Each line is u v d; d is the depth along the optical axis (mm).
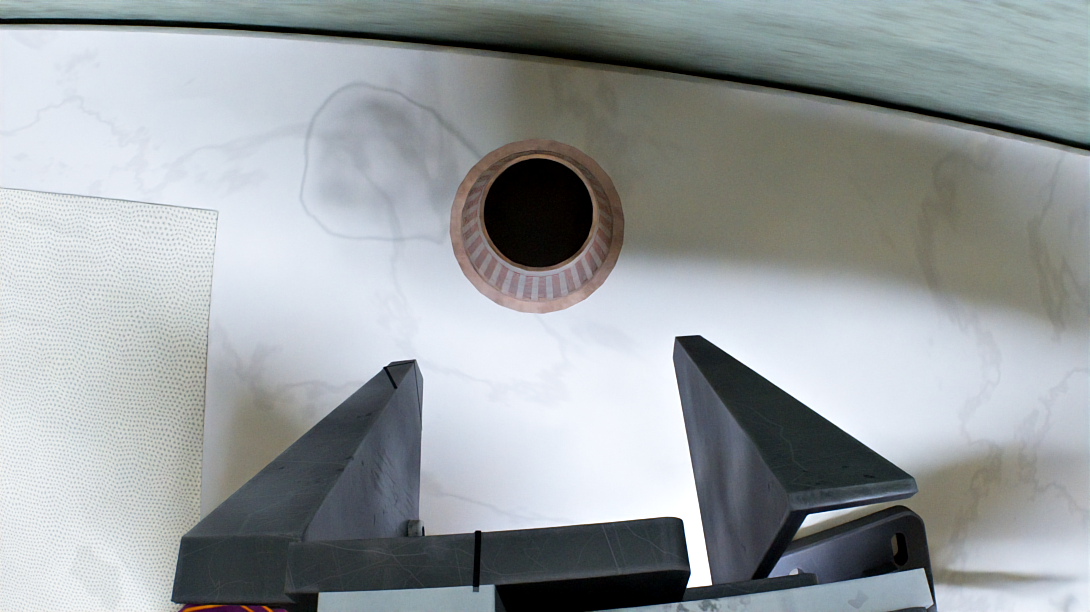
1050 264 305
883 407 308
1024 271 305
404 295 303
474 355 305
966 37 214
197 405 304
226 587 96
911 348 307
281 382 305
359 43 297
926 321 306
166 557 309
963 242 304
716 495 151
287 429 306
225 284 302
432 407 306
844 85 299
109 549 308
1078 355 308
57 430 305
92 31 294
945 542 313
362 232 301
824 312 305
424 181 300
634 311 305
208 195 300
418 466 183
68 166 298
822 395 308
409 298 303
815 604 90
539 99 298
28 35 294
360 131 299
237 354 304
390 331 304
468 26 286
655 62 308
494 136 299
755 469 116
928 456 310
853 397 308
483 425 307
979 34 209
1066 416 310
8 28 294
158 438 305
